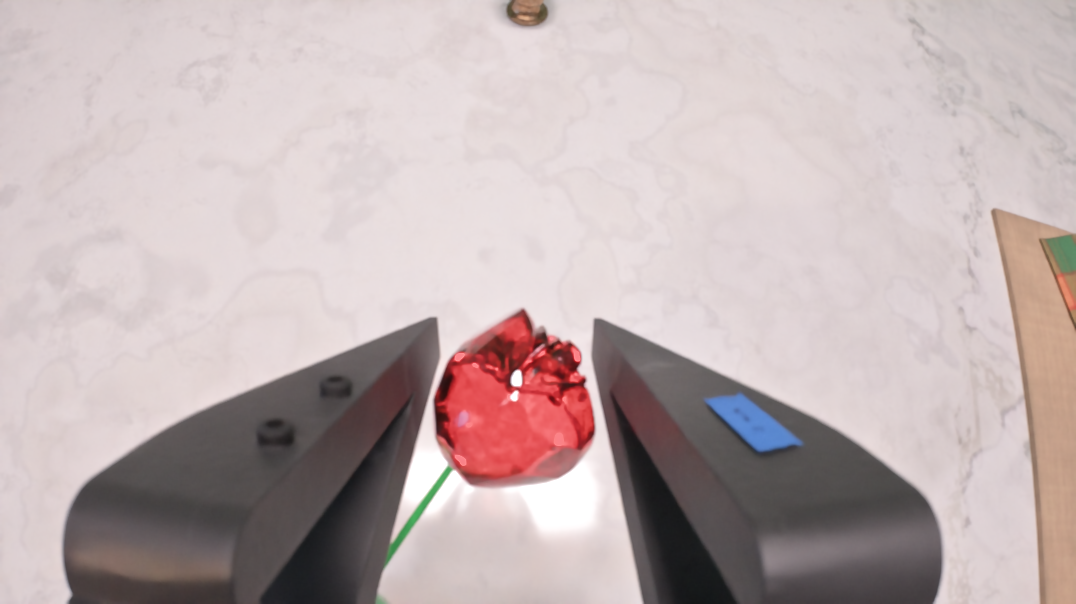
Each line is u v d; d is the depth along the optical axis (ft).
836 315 0.912
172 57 0.980
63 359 0.754
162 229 0.848
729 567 0.186
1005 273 0.986
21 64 0.950
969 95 1.175
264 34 1.017
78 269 0.808
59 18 1.003
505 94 1.009
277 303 0.825
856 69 1.146
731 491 0.187
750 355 0.870
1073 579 0.764
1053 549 0.781
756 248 0.943
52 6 1.016
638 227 0.933
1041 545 0.786
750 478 0.194
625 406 0.323
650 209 0.949
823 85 1.111
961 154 1.094
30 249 0.810
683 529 0.297
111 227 0.840
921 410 0.865
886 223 0.996
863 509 0.173
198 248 0.843
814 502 0.177
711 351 0.866
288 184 0.900
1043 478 0.827
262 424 0.210
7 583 0.628
